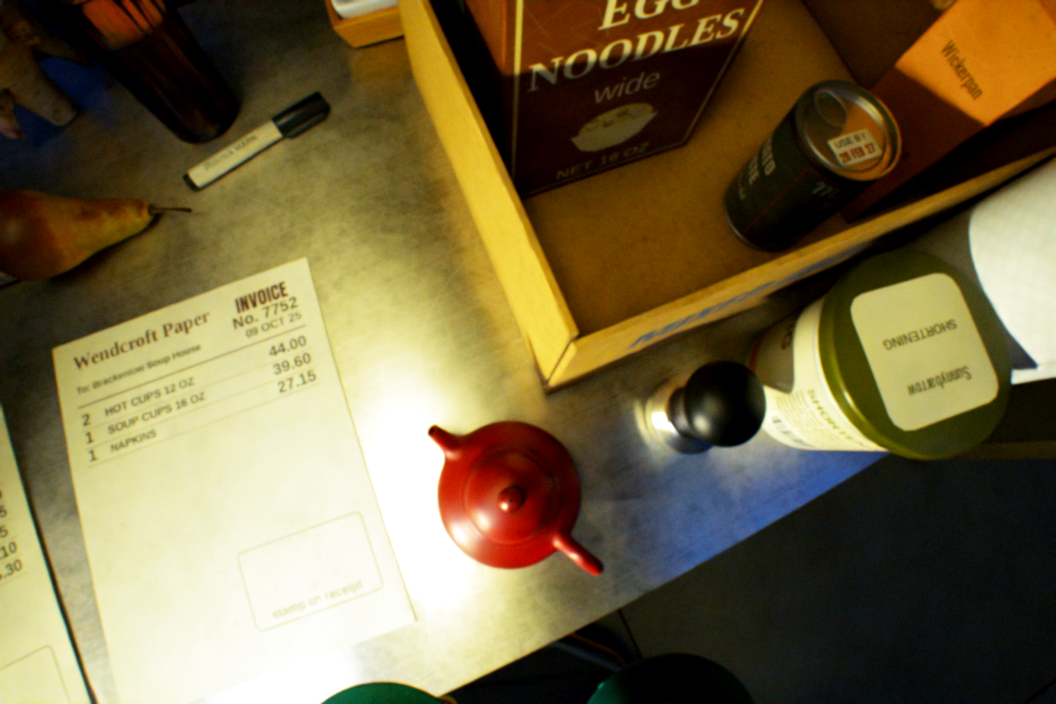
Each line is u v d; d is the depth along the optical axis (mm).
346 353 364
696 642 1157
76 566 322
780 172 315
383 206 390
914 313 256
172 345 357
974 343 254
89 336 356
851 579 1203
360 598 327
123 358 353
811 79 433
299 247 380
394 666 320
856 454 365
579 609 333
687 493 353
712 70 316
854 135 294
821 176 291
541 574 337
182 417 346
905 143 323
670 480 355
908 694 1146
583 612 333
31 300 361
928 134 305
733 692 76
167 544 327
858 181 284
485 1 228
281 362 359
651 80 302
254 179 391
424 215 390
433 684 318
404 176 397
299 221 385
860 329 253
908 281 260
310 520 336
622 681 76
